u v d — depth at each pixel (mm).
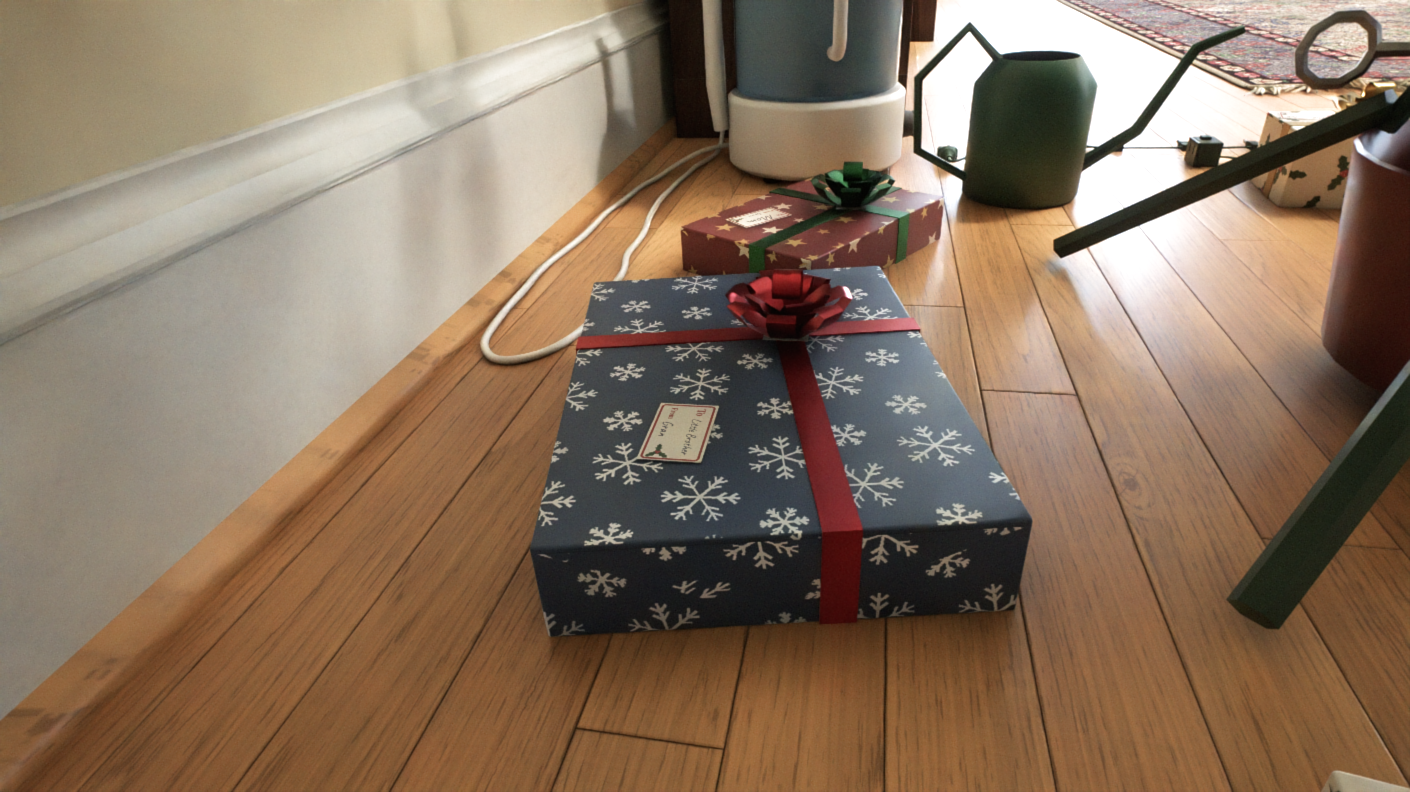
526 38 729
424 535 403
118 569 337
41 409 301
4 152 298
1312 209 757
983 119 786
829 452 360
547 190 755
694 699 309
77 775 293
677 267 709
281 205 415
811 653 325
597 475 354
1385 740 279
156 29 358
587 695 313
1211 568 356
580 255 748
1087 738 286
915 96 797
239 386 396
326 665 333
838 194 696
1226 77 1321
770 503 331
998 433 457
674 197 898
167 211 357
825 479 342
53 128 316
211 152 386
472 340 599
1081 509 395
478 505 422
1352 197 442
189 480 370
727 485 343
